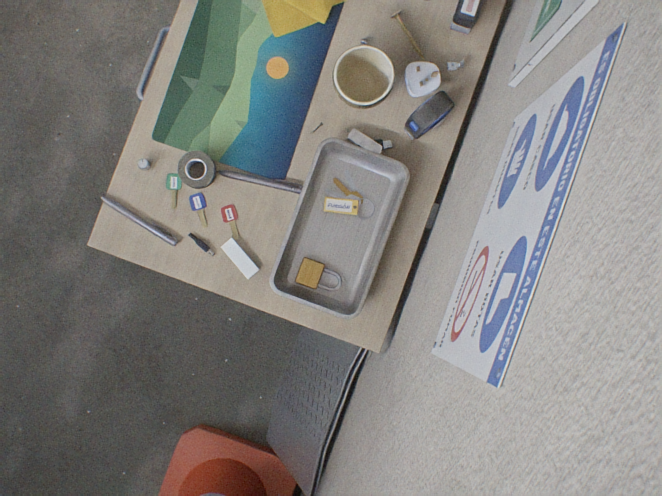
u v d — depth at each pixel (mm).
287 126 1434
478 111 1394
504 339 638
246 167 1430
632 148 504
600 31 703
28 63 2324
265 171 1430
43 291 2295
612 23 670
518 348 600
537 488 453
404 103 1440
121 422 2281
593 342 450
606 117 588
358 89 1428
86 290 2297
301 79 1438
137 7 2334
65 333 2291
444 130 1438
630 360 391
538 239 646
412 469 828
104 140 2316
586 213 552
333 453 1752
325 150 1412
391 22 1446
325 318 1422
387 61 1364
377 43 1444
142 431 2280
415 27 1446
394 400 1136
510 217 787
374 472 1075
